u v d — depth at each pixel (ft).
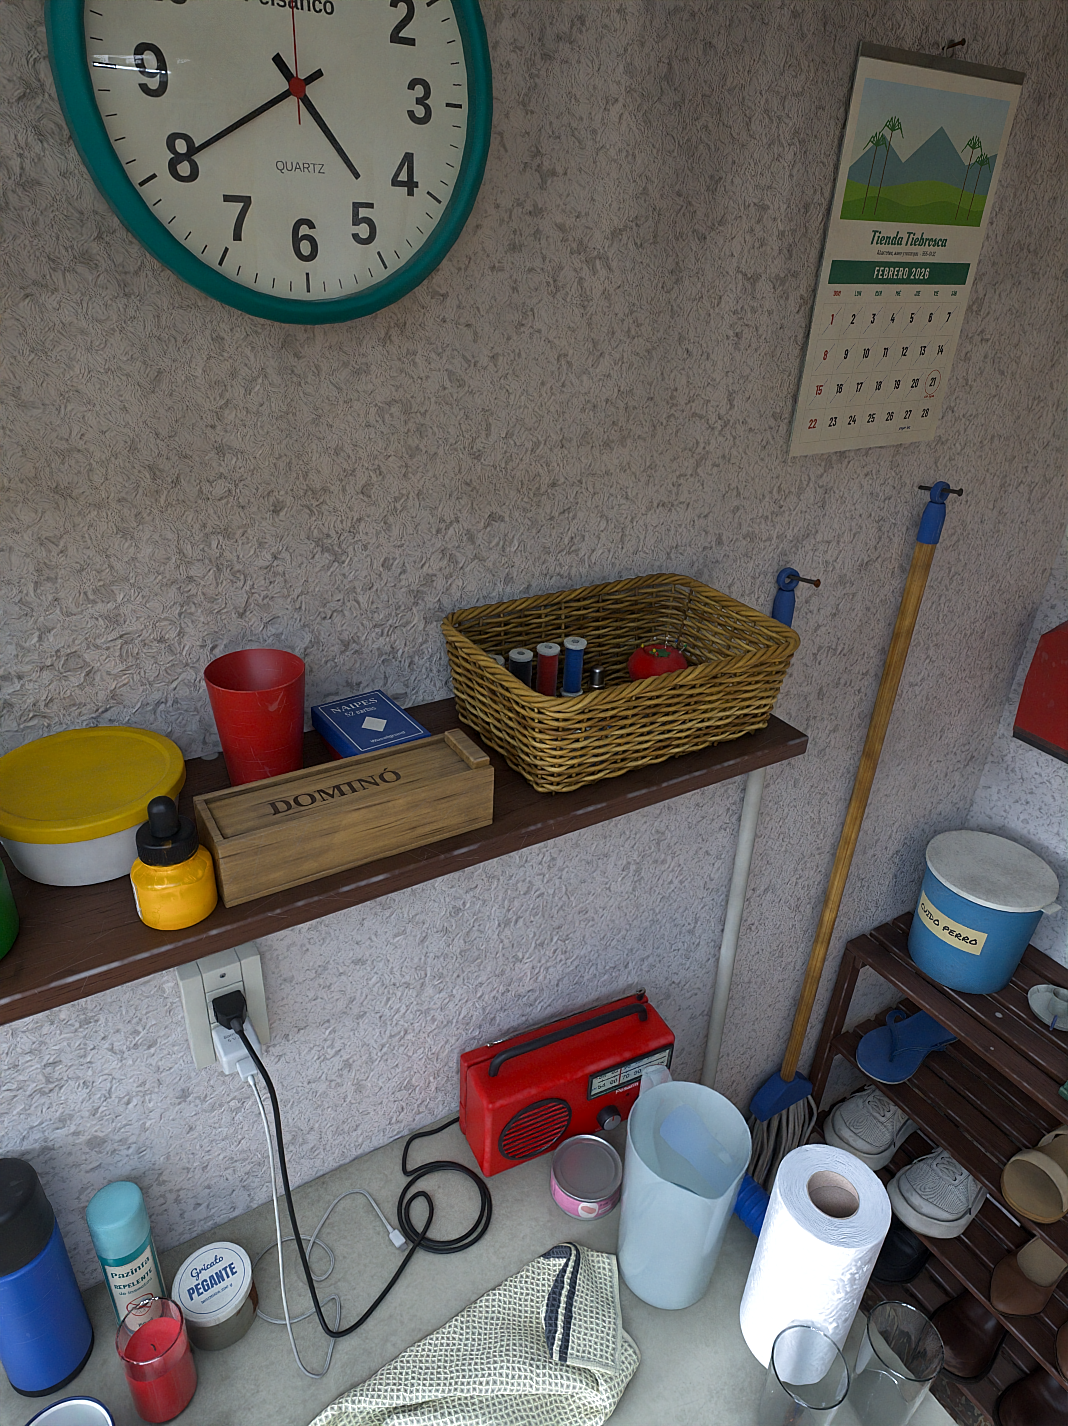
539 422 2.668
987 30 2.910
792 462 3.292
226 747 2.297
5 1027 2.608
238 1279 3.059
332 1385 2.989
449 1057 3.744
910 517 3.800
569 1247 3.310
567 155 2.368
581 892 3.731
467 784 2.238
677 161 2.539
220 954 2.803
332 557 2.508
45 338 1.944
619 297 2.628
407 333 2.348
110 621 2.270
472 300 2.401
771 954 4.804
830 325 3.053
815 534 3.530
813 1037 5.531
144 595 2.286
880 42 2.720
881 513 3.688
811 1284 2.818
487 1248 3.401
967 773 5.086
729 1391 3.032
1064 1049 4.522
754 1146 5.351
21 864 2.036
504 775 2.546
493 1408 2.871
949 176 3.049
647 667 2.917
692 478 3.074
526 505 2.770
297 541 2.435
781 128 2.669
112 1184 2.927
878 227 2.981
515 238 2.390
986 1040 4.521
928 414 3.513
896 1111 5.468
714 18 2.417
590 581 3.034
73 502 2.110
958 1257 4.994
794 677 3.859
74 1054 2.771
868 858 4.908
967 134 3.012
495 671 2.398
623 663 3.117
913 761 4.708
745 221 2.742
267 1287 3.243
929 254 3.153
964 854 4.789
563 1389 2.940
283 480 2.344
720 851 4.134
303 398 2.281
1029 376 3.809
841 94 2.726
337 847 2.110
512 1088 3.493
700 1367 3.090
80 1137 2.921
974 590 4.304
